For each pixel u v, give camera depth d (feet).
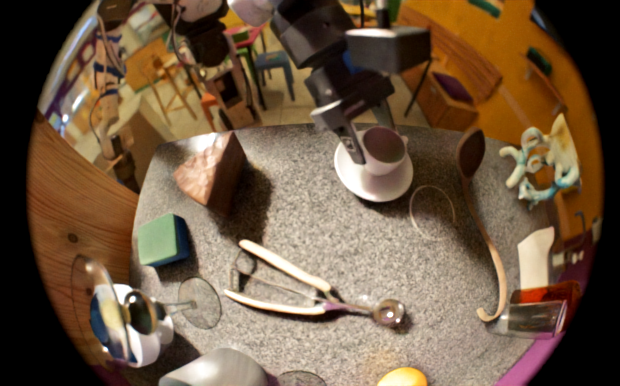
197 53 1.333
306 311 0.538
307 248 0.714
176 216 0.688
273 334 0.556
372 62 0.352
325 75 0.504
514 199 0.771
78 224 0.331
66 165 0.250
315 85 0.565
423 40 0.302
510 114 2.499
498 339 0.379
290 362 0.497
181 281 0.626
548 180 1.517
